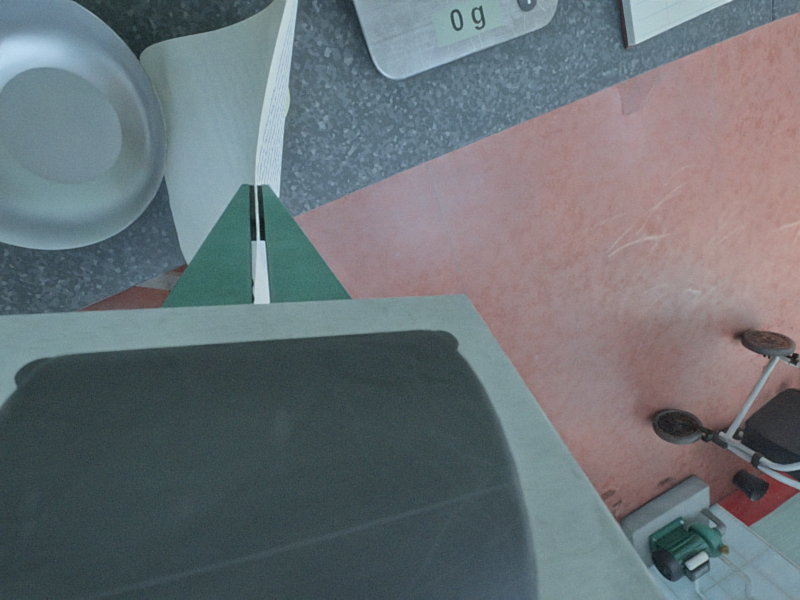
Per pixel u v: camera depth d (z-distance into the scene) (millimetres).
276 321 76
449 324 83
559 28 383
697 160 1513
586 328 1622
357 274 1271
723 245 1698
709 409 2051
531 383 1631
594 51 400
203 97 295
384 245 1266
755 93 1491
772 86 1504
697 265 1691
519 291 1469
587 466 1910
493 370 74
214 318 74
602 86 415
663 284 1669
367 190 1196
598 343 1668
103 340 67
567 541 51
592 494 57
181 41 287
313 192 367
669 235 1592
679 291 1710
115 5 285
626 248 1549
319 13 323
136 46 296
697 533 2055
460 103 379
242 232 141
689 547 2012
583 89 410
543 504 55
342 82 345
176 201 314
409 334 52
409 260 1306
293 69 331
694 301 1757
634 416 1891
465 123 387
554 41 385
